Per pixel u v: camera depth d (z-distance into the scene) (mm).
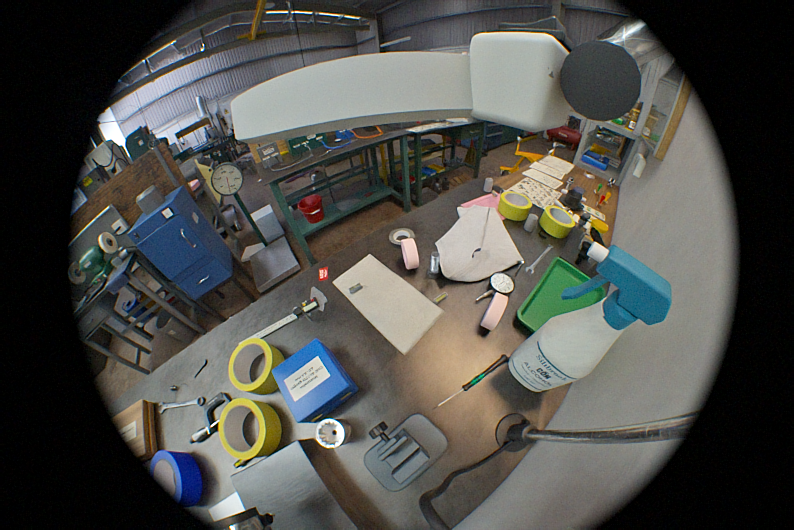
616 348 211
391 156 2046
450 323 380
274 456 183
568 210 690
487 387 290
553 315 361
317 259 1706
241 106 54
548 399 257
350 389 271
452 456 221
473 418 258
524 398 267
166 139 3173
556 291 399
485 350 336
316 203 1670
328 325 389
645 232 311
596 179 986
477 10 3328
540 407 251
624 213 583
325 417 268
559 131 3837
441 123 1808
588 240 455
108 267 557
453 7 3696
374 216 2083
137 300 995
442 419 263
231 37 4025
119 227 600
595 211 728
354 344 361
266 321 395
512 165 2935
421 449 192
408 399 289
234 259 1368
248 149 5145
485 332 360
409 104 51
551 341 205
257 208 2488
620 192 853
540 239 524
